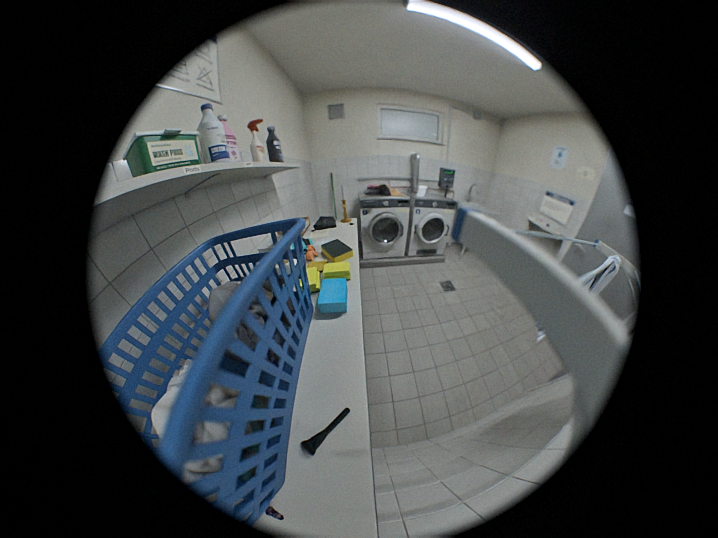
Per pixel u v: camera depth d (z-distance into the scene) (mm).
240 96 299
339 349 306
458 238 137
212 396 89
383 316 1376
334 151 1534
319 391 228
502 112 820
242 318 114
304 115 1161
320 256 639
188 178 157
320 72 641
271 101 548
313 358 287
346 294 419
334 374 259
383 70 668
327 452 134
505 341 941
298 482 81
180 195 225
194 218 300
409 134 1442
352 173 1747
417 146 1506
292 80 665
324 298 375
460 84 648
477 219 104
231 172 305
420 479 174
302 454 126
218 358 68
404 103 1115
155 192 100
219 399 96
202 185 275
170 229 211
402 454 390
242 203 557
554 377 472
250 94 351
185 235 271
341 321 368
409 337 1172
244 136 453
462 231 129
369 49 398
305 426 170
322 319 375
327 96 1028
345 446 145
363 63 571
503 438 208
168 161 98
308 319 342
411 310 1405
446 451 309
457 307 1364
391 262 1973
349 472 107
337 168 1685
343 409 201
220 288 211
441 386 799
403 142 1479
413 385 844
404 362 998
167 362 114
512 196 1394
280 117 726
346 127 1334
